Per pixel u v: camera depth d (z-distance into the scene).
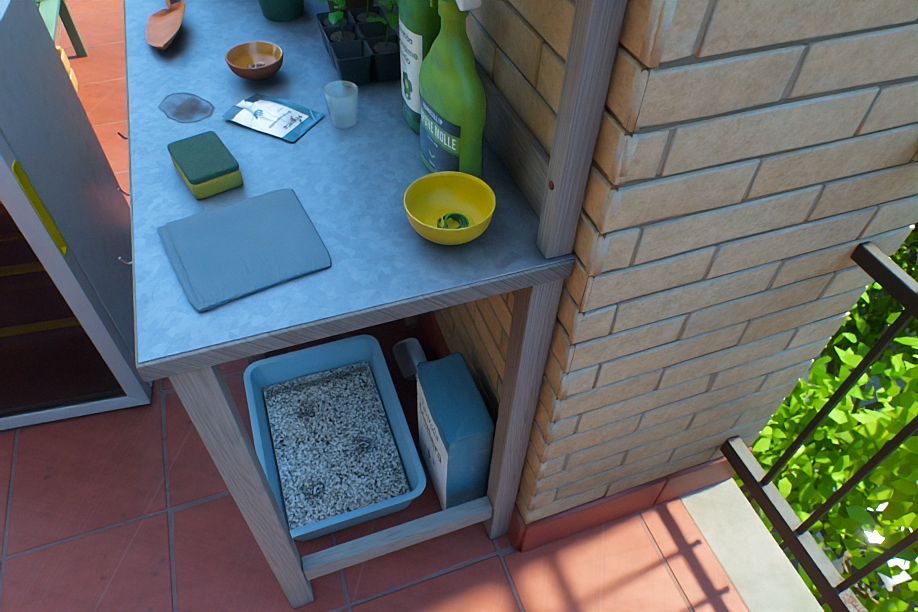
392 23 0.943
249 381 1.517
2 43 1.102
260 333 0.672
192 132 0.911
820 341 1.123
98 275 1.369
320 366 1.618
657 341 0.917
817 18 0.578
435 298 0.723
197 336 0.667
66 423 1.551
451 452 1.208
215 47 1.078
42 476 1.459
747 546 1.401
